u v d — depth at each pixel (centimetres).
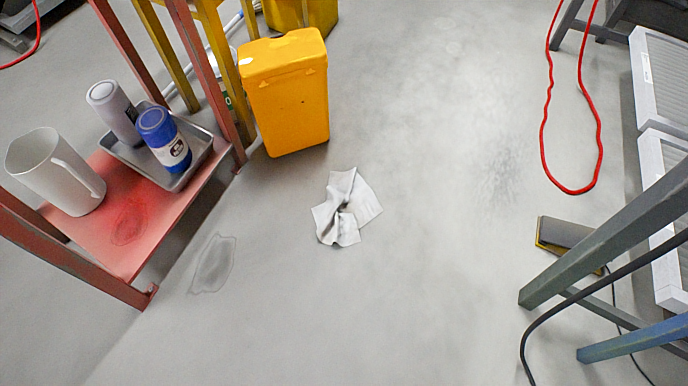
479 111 120.0
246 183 104.2
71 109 123.2
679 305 64.8
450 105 121.8
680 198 42.5
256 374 75.6
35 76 133.9
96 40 146.6
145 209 86.3
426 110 120.5
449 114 119.3
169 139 81.5
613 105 121.0
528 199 99.8
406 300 84.3
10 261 91.0
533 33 145.8
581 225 88.5
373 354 77.6
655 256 37.5
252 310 83.3
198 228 95.9
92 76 133.3
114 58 139.5
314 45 85.4
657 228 47.4
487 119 117.8
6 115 122.2
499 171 105.5
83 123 119.2
